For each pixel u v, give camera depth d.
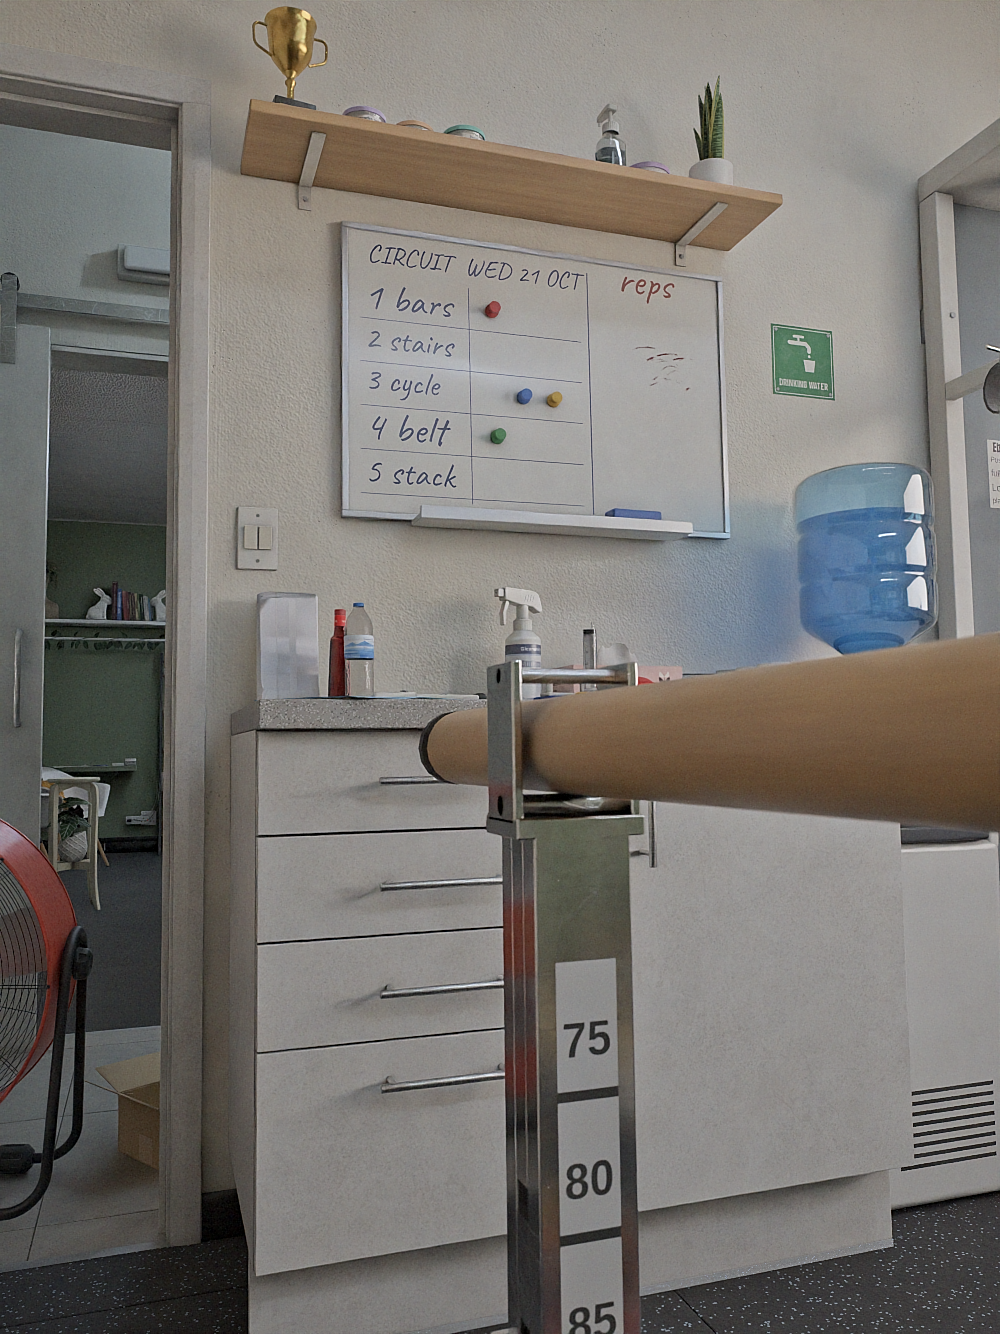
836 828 1.685
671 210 2.106
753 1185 1.589
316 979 1.407
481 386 2.064
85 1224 1.852
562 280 2.139
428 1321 1.482
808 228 2.360
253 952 1.413
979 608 2.373
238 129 1.963
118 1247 1.760
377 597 1.977
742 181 2.313
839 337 2.363
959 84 2.535
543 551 2.092
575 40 2.207
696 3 2.312
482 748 0.448
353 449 1.972
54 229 3.133
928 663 0.199
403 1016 1.440
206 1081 1.813
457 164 1.931
